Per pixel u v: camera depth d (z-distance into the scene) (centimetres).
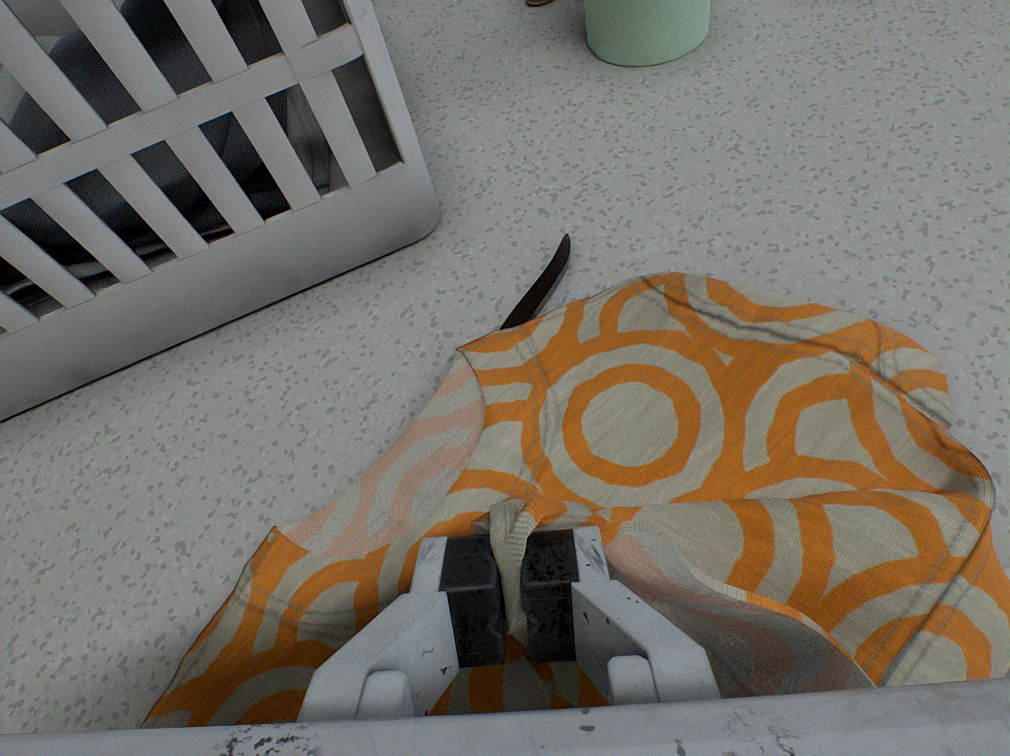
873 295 22.2
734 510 17.6
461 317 25.5
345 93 35.5
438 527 20.3
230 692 18.8
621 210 26.9
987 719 6.4
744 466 19.3
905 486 18.0
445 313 25.7
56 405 27.4
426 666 10.1
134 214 30.7
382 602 19.4
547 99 32.1
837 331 19.8
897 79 27.9
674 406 20.8
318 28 40.4
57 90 18.3
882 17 30.5
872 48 29.4
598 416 21.4
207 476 23.8
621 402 21.4
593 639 10.0
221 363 26.8
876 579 15.8
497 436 21.4
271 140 21.9
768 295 21.1
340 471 22.7
